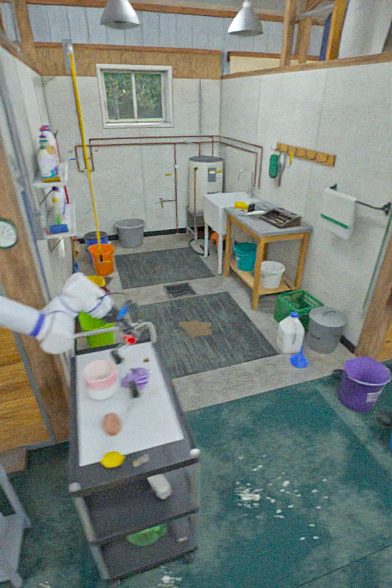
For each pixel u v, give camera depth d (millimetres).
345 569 1655
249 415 2472
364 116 2513
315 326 2977
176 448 1269
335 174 2914
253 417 2457
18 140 1744
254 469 2111
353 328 3018
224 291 4035
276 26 4771
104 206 5124
